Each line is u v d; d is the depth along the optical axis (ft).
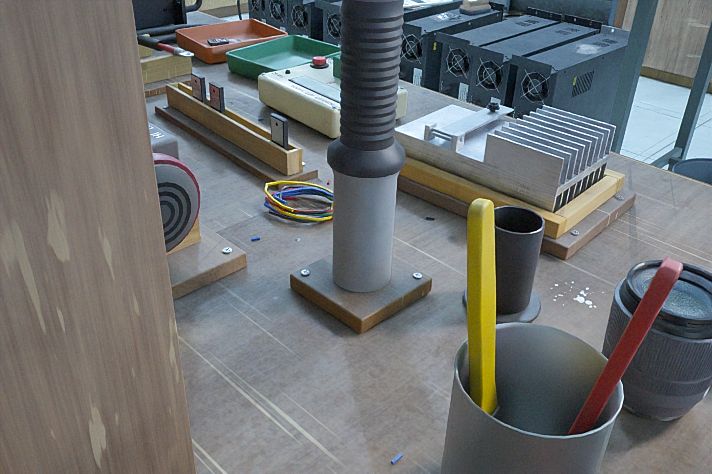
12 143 0.694
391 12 1.254
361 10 1.245
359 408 1.309
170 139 1.511
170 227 1.510
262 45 3.078
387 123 1.373
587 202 1.856
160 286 0.904
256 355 1.428
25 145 0.704
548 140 1.825
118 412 0.939
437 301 1.605
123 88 0.756
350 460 1.203
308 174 2.105
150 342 0.930
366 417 1.290
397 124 2.521
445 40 7.052
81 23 0.695
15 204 0.721
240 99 2.695
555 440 0.896
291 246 1.791
